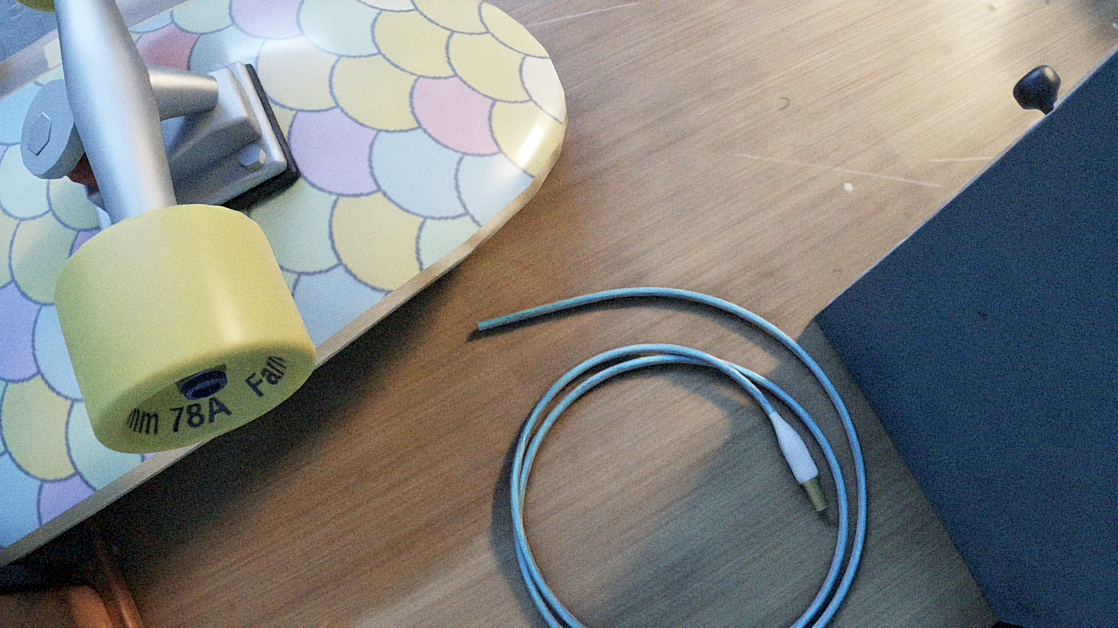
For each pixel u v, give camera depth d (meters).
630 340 0.318
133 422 0.167
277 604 0.283
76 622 0.241
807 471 0.293
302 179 0.256
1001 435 0.224
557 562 0.291
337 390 0.310
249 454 0.301
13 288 0.241
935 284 0.222
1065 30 0.375
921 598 0.287
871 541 0.294
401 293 0.253
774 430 0.308
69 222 0.249
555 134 0.299
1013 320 0.194
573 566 0.290
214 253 0.164
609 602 0.286
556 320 0.321
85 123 0.188
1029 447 0.212
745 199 0.339
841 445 0.306
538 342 0.318
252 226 0.182
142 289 0.151
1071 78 0.365
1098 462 0.182
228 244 0.168
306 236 0.250
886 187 0.342
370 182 0.260
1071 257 0.161
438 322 0.320
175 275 0.155
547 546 0.293
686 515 0.297
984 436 0.235
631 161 0.343
